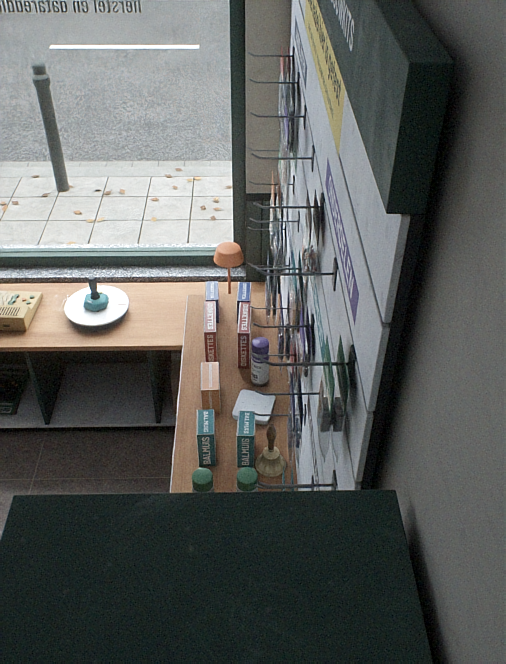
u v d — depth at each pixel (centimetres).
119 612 60.1
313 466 131.9
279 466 175.8
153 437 297.8
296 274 99.0
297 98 160.4
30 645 57.8
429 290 62.3
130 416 295.4
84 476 281.5
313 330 129.3
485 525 48.5
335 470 101.7
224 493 69.8
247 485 155.5
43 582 62.2
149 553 64.5
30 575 62.7
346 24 78.1
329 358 84.7
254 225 275.1
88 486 277.7
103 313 267.8
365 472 82.4
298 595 61.4
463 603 53.5
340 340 87.0
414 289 67.7
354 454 83.8
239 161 264.8
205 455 174.9
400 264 61.8
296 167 164.2
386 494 69.8
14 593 61.3
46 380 287.7
